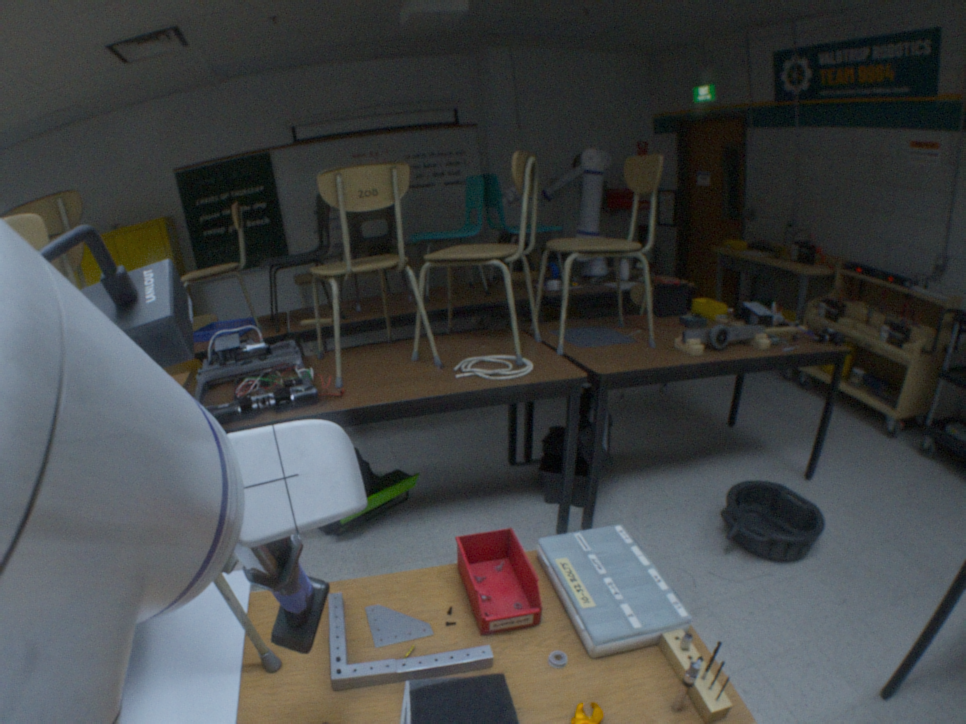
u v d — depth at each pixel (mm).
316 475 245
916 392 2010
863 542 1631
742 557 1767
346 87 4223
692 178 4038
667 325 2102
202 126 4335
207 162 4525
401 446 3053
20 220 733
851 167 2189
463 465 2752
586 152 2570
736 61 2742
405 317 2847
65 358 75
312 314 3205
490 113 4269
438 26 3201
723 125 3330
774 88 2520
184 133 4355
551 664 749
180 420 134
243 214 4862
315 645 879
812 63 2071
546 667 749
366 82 4202
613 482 2380
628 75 3877
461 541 950
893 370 2353
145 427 106
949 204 1565
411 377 1901
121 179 4534
